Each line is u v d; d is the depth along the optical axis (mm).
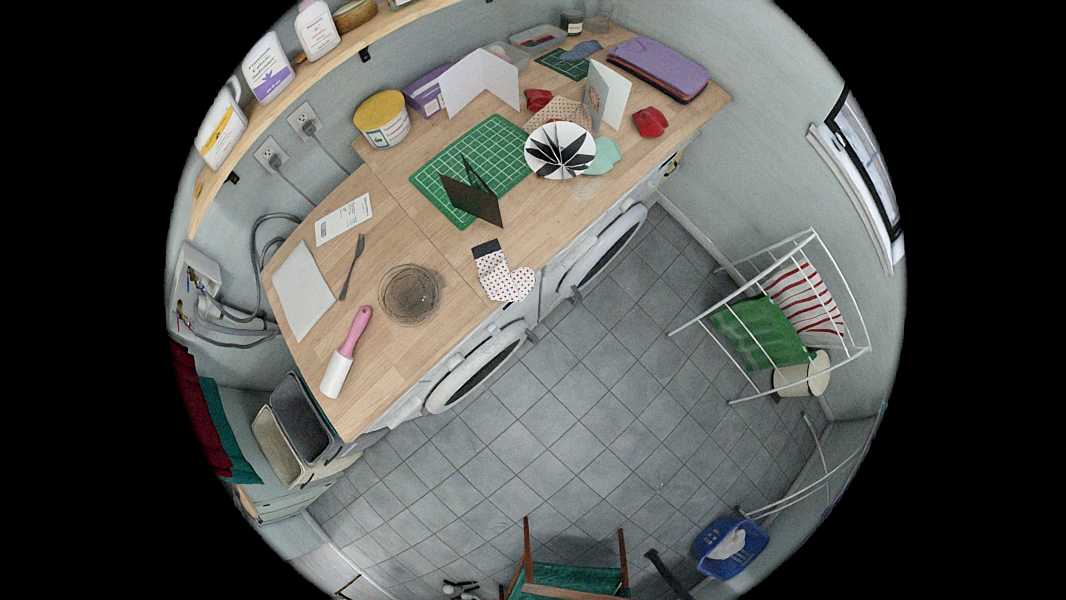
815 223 882
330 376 546
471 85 750
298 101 508
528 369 1482
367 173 732
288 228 786
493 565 1176
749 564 832
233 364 835
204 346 610
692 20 691
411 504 1275
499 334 899
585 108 752
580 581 847
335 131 691
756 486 1254
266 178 588
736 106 872
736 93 824
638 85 826
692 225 1611
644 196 1052
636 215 980
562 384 1462
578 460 1360
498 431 1399
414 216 693
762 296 980
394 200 706
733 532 1082
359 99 671
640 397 1440
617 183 717
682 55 876
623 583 752
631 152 745
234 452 541
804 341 1314
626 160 737
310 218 699
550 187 712
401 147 752
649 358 1492
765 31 471
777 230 1111
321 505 1212
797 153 768
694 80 786
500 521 1265
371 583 1035
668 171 1298
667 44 882
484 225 686
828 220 803
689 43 801
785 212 1008
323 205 709
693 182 1387
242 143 309
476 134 754
